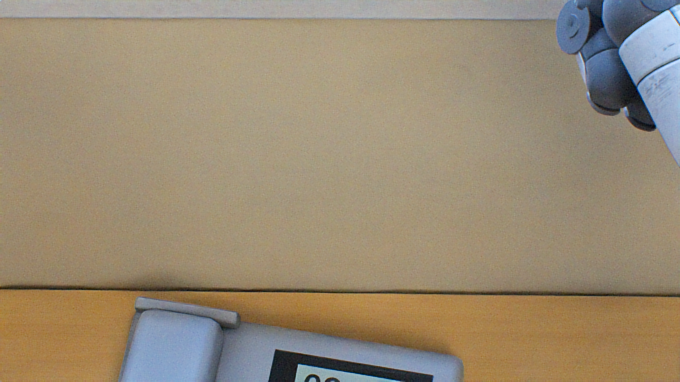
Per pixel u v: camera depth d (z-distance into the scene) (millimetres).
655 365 988
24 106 911
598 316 1009
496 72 874
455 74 876
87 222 1000
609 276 1027
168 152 940
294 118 911
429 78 880
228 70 880
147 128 923
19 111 915
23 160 951
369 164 943
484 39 853
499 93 888
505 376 987
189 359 888
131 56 874
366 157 938
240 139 928
